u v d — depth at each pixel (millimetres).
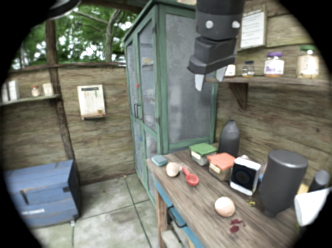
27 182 1205
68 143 1783
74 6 171
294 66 652
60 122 1681
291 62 661
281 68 593
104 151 2037
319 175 261
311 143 636
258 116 890
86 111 1762
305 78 448
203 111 1135
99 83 1785
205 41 285
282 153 463
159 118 978
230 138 885
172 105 1006
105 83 1815
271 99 795
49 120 1643
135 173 2294
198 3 233
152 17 824
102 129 1946
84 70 1672
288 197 418
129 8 1702
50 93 1456
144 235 1305
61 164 1548
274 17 675
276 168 424
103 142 1997
